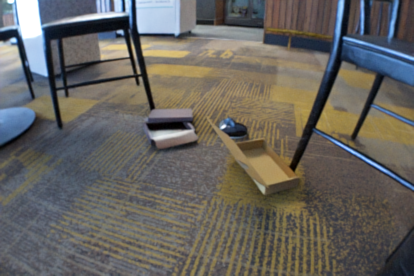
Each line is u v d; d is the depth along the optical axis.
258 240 0.588
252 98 1.376
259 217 0.653
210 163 0.859
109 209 0.662
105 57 2.281
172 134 0.966
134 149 0.923
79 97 1.379
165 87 1.507
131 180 0.772
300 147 0.735
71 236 0.571
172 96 1.380
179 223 0.633
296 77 1.770
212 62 2.056
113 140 0.974
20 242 0.531
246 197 0.720
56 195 0.693
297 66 2.063
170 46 2.686
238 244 0.579
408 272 0.096
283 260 0.536
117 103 1.295
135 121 1.117
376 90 0.839
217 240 0.589
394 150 0.943
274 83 1.621
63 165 0.823
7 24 3.639
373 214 0.644
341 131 1.076
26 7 1.563
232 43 2.909
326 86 0.609
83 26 0.896
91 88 1.509
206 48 2.590
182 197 0.716
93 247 0.550
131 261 0.527
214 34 3.568
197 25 4.697
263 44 2.945
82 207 0.661
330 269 0.506
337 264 0.516
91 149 0.915
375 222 0.617
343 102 1.388
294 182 0.743
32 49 1.758
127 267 0.513
